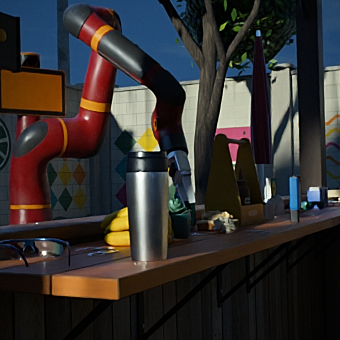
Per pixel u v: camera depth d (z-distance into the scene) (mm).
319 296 3821
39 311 1425
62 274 1025
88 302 1603
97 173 10942
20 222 2080
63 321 1504
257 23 8644
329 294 3901
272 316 2969
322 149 3951
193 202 1753
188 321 2132
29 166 2060
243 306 2624
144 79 1832
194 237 1650
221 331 2398
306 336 3519
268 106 6350
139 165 1165
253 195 2235
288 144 9528
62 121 2094
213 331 2328
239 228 1926
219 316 2385
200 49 8472
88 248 1392
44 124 2052
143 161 1164
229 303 2477
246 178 2246
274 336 2988
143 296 1845
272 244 1675
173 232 1530
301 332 3428
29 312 1393
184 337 2101
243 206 2021
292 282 3293
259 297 2806
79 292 999
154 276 1074
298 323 3378
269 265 2950
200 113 8387
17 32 1415
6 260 1235
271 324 2952
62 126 2077
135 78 1858
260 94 6316
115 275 1001
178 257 1221
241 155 2255
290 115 9528
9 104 2080
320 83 3953
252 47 9311
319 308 3809
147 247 1165
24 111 2113
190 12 9153
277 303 3052
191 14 9174
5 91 2073
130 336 1790
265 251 2907
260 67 6341
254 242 1545
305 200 3507
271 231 1787
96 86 2115
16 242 1247
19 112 2102
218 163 2027
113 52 1866
